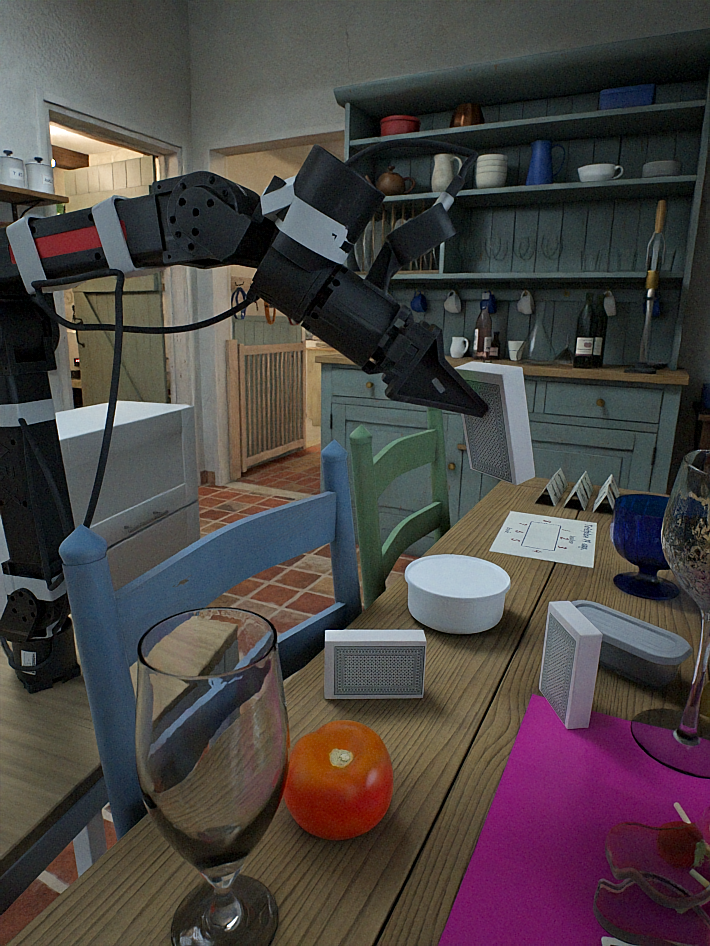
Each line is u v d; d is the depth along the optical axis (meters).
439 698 0.540
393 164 2.916
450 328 2.966
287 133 3.163
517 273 2.497
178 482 2.222
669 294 2.481
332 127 3.040
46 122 2.653
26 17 2.501
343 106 2.714
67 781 0.492
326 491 0.708
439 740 0.485
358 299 0.436
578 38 2.471
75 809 0.491
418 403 0.440
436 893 0.352
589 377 2.267
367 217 0.425
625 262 2.545
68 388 2.957
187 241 0.443
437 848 0.383
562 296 2.679
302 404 4.735
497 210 2.741
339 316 0.436
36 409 0.556
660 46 2.066
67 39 2.685
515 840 0.389
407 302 3.039
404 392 0.449
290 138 3.176
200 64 3.335
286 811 0.411
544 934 0.326
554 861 0.373
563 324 2.717
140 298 3.707
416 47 2.781
